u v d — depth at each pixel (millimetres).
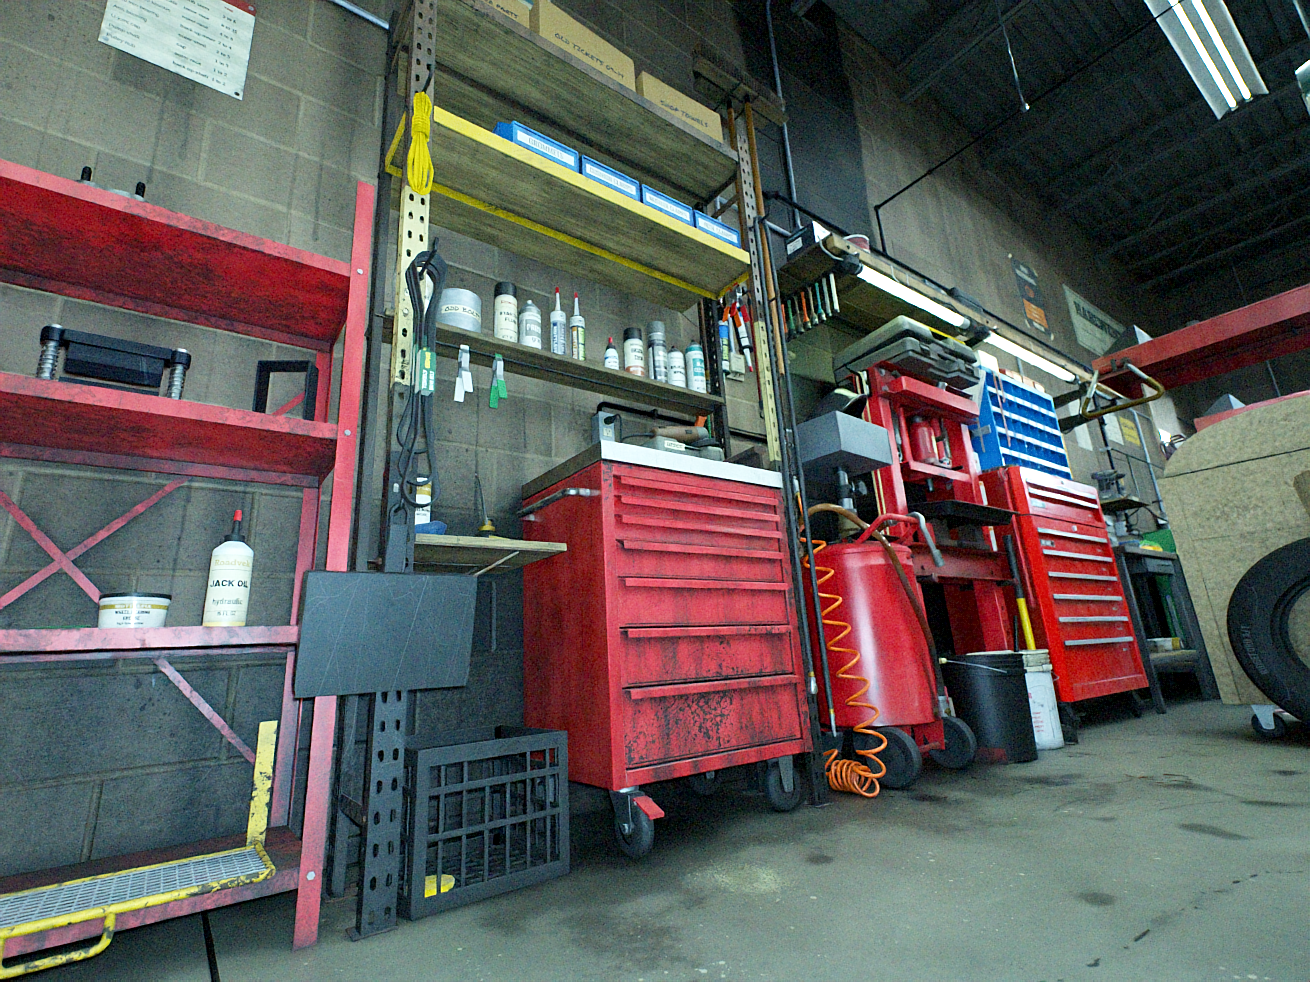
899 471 2649
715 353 2408
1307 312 2602
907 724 2012
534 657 1745
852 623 2124
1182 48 4191
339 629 1118
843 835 1473
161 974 977
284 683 1466
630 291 2393
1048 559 3023
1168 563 3997
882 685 2048
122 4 1636
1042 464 3473
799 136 3606
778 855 1355
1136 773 1962
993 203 5295
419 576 1204
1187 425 7324
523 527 1903
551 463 2052
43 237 1255
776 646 1790
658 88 2254
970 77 4896
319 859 1079
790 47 3814
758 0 3726
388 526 1220
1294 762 2011
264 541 1515
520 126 1776
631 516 1571
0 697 1198
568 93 2055
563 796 1349
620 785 1385
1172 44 4135
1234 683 2483
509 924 1076
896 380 2709
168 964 1011
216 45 1752
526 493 1905
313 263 1337
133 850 1251
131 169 1552
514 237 2057
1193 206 6569
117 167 1536
